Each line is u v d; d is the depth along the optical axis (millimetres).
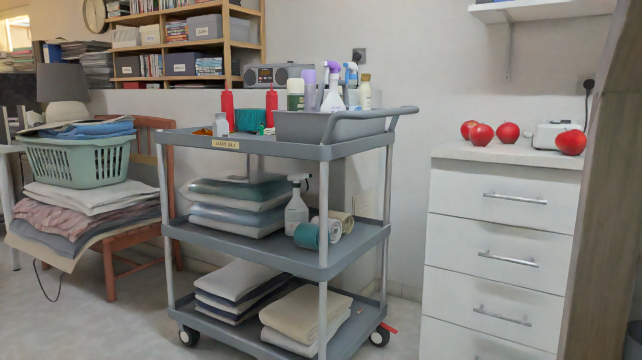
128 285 2171
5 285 2166
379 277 2108
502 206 1177
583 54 1484
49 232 1956
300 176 1461
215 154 2105
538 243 1142
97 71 2613
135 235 2073
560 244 1112
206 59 2068
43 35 3535
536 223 1136
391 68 1886
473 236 1237
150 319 1848
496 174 1172
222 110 1706
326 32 2038
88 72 2662
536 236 1142
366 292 2020
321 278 1179
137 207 2068
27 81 2867
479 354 1289
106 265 1955
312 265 1191
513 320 1172
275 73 1869
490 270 1226
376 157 1957
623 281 308
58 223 1926
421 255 1960
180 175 2286
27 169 3336
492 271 1224
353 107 1295
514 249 1179
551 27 1523
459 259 1272
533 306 1177
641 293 1509
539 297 1164
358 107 1318
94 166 2057
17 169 3441
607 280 312
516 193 1151
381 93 1922
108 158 2173
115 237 1971
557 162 1068
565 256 1111
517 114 1634
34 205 2135
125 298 2035
